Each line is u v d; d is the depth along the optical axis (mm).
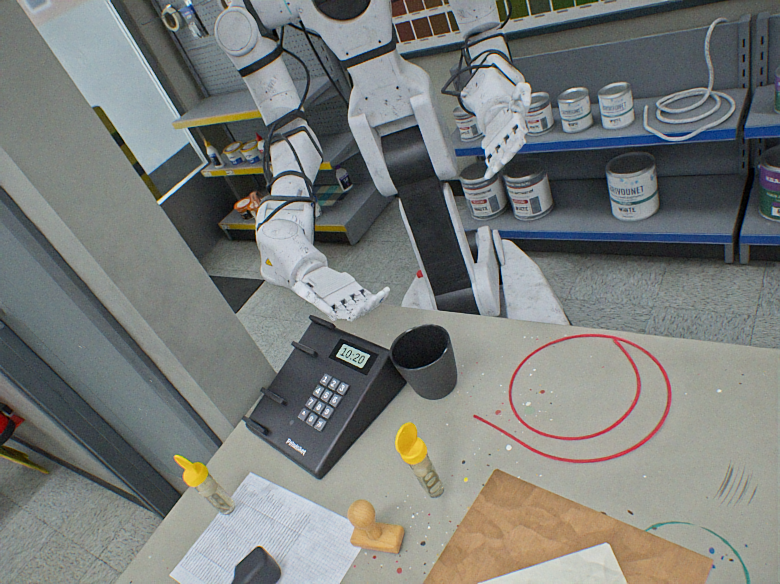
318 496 805
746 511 598
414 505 741
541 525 662
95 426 1828
